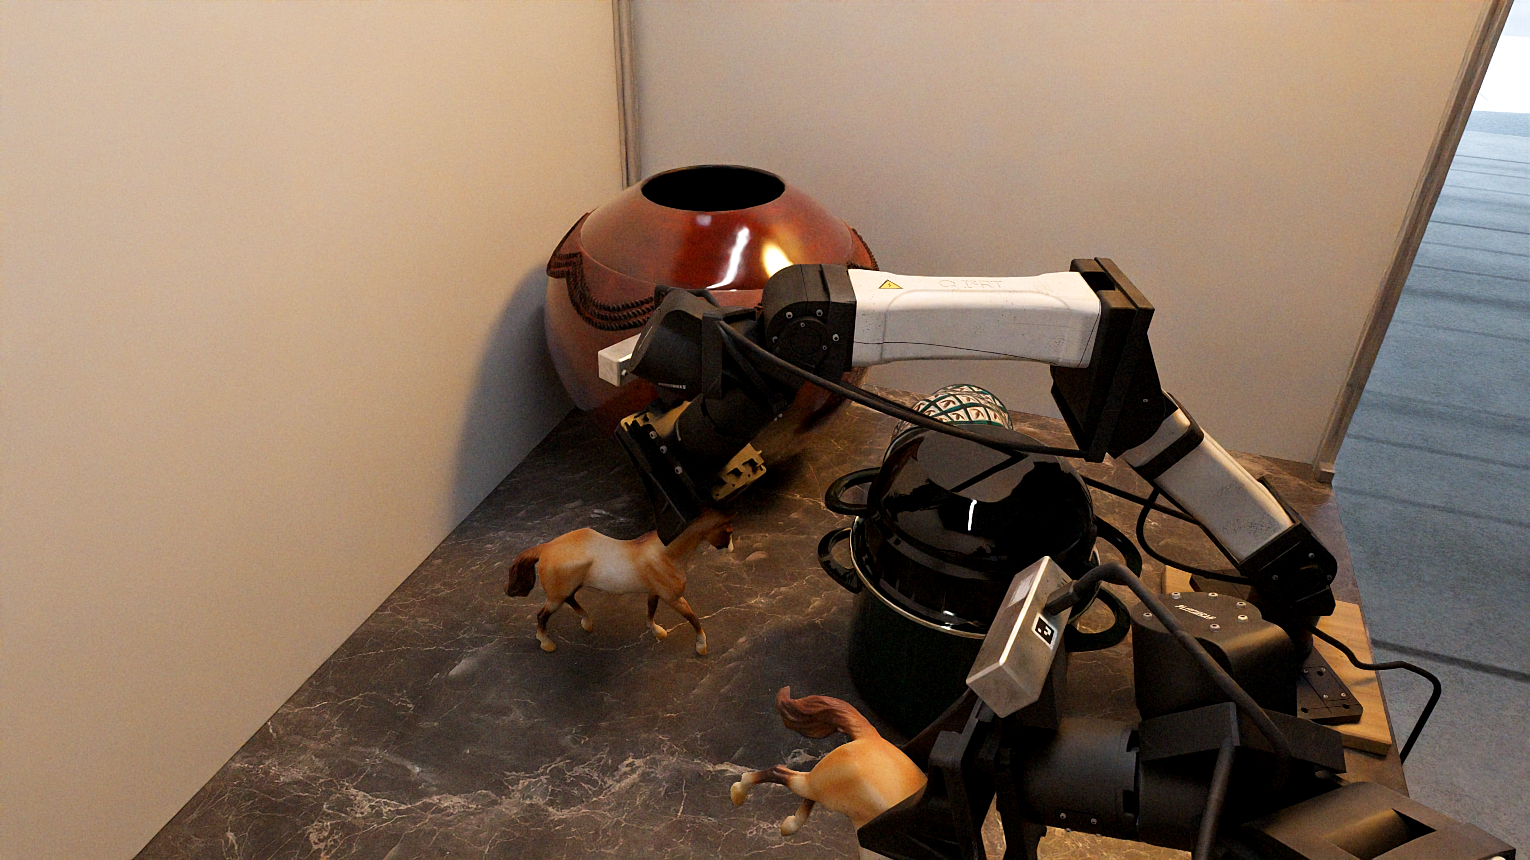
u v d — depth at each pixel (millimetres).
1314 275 1140
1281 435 1249
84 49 603
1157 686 459
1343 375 1187
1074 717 516
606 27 1221
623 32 1237
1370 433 2811
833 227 1051
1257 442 1264
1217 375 1237
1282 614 900
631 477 1202
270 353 798
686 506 826
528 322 1178
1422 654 2071
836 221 1072
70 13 591
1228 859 413
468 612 998
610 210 1043
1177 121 1105
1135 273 1205
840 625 993
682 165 1325
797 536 1112
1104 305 713
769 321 712
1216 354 1224
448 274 1008
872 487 855
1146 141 1126
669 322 725
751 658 953
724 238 972
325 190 821
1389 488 2582
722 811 808
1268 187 1109
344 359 883
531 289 1171
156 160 666
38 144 588
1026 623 472
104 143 628
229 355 758
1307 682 902
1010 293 731
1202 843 389
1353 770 853
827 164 1260
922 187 1236
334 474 900
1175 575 1041
